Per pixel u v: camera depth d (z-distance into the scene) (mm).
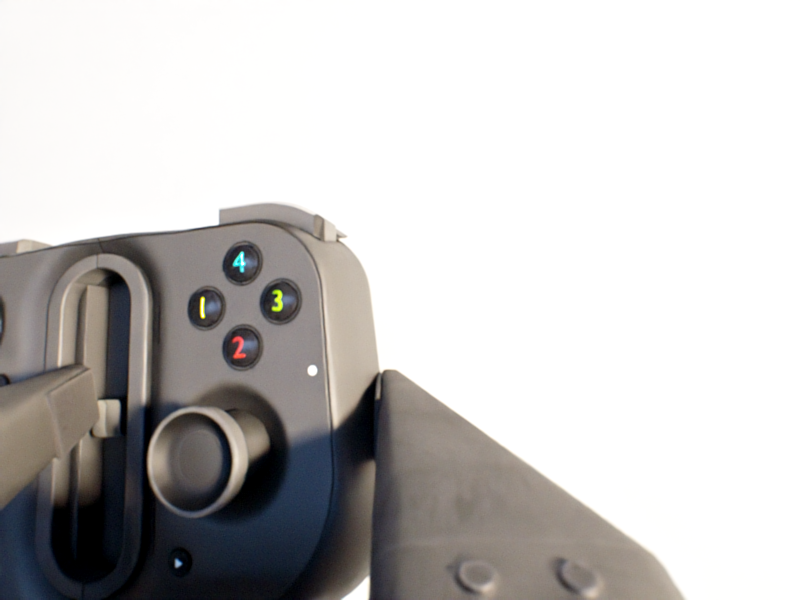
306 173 154
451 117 143
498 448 89
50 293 138
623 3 133
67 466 133
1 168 192
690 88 126
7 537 129
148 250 128
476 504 73
